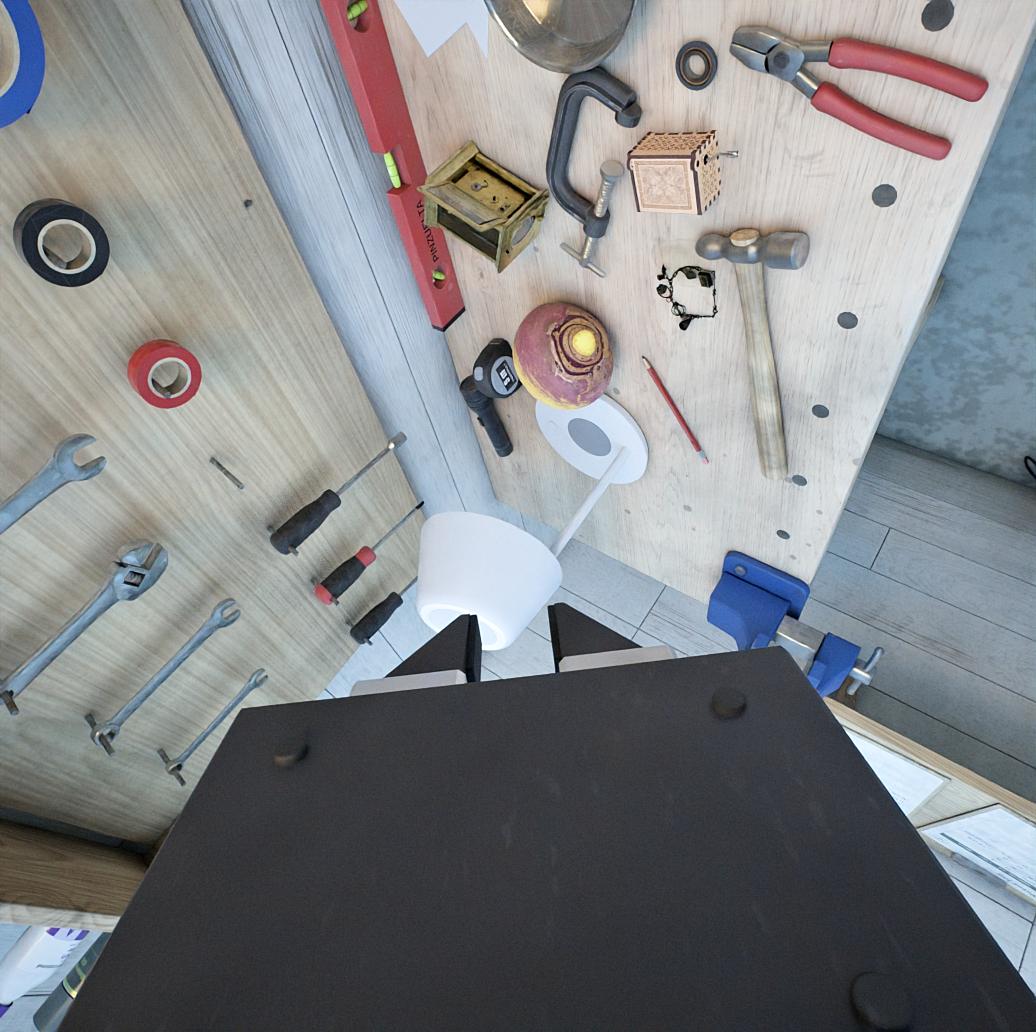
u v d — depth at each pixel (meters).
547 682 0.130
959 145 0.452
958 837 1.139
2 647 0.643
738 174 0.562
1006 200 1.225
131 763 0.842
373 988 0.078
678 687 0.124
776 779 0.100
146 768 0.866
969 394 1.561
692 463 0.902
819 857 0.087
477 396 1.038
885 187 0.501
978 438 1.634
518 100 0.636
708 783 0.101
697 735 0.111
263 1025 0.075
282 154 0.694
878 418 0.680
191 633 0.836
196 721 0.907
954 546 1.593
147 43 0.534
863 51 0.434
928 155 0.457
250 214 0.670
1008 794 0.977
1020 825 0.980
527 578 0.810
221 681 0.916
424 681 0.150
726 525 0.963
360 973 0.080
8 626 0.640
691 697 0.120
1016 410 1.520
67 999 0.813
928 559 1.586
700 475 0.912
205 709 0.912
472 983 0.077
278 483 0.853
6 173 0.495
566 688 0.128
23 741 0.703
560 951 0.079
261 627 0.938
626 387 0.865
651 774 0.104
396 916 0.086
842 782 0.098
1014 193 1.209
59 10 0.480
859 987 0.069
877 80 0.452
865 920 0.078
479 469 1.288
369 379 0.942
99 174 0.546
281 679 1.022
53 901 0.661
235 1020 0.076
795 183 0.539
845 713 1.081
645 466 0.946
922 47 0.424
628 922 0.082
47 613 0.668
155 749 0.866
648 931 0.080
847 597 1.567
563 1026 0.071
